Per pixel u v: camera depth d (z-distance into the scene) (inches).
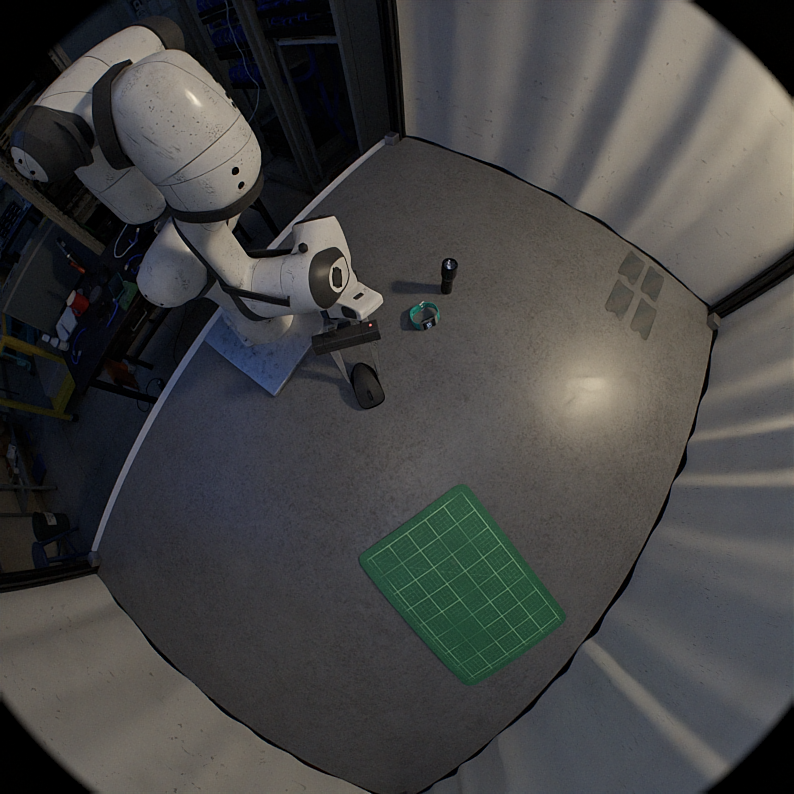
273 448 27.55
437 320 28.27
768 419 14.84
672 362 26.55
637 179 22.42
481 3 12.82
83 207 39.04
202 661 23.38
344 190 33.23
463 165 33.12
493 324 28.52
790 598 5.94
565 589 23.28
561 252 29.75
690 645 11.76
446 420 27.06
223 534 26.20
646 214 24.88
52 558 43.53
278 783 15.37
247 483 27.05
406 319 29.14
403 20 17.72
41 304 46.50
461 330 28.58
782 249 13.52
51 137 3.24
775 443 13.22
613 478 24.92
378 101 41.32
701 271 24.82
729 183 14.27
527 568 23.91
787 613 5.52
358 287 21.01
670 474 24.39
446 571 24.40
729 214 16.74
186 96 5.25
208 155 7.25
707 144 12.95
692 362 26.36
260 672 23.09
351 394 28.05
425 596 24.05
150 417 29.26
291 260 15.68
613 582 22.90
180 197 8.25
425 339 28.62
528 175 31.13
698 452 22.84
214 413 28.63
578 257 29.53
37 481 63.26
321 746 20.76
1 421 52.17
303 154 58.68
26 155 2.91
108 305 37.09
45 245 39.55
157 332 68.90
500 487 25.62
